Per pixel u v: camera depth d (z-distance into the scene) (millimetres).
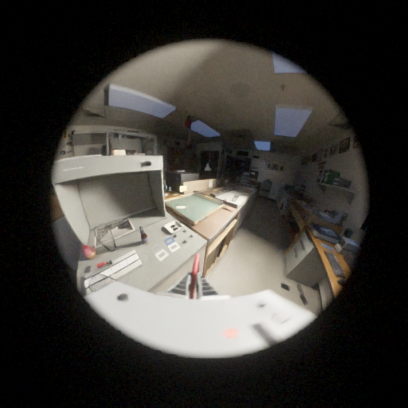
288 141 2021
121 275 205
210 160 3905
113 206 469
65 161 111
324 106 420
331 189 982
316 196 1488
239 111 1341
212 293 63
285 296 599
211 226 615
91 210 345
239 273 985
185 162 4212
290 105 746
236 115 1501
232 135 2750
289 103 733
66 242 366
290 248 1122
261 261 1147
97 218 375
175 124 2144
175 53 282
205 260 638
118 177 493
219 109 1377
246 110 1261
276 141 2337
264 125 1634
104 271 184
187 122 1732
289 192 2407
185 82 719
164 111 1341
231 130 2351
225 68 486
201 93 957
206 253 599
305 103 579
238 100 1032
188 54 314
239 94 882
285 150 2800
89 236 284
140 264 275
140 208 637
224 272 1001
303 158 2628
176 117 1742
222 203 896
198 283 78
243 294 721
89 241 259
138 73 408
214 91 899
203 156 4582
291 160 3240
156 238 442
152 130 2444
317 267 559
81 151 1030
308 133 1208
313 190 1675
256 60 309
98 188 384
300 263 704
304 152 2304
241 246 1458
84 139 960
